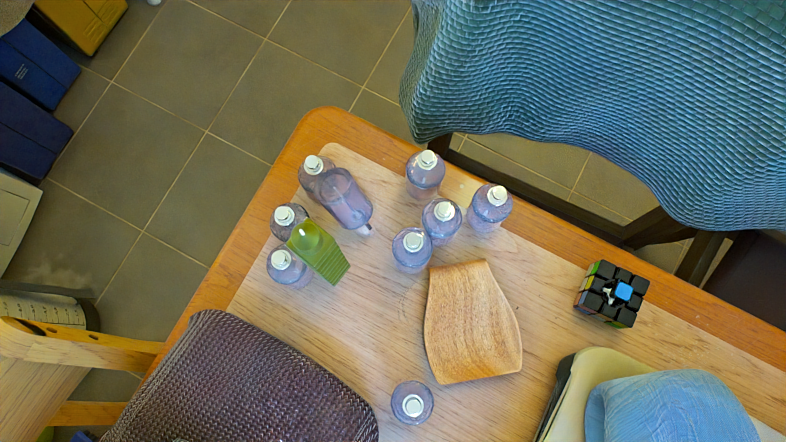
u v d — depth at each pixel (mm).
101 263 1374
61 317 1189
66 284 1365
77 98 1469
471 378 588
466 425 598
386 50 1483
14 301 1058
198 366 572
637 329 616
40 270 1373
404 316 624
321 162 573
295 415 559
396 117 1442
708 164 646
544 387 605
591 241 639
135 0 1527
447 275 612
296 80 1469
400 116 1443
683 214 724
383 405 604
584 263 633
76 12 1353
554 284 628
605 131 709
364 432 559
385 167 662
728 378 604
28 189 1342
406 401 529
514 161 1413
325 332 621
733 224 719
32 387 535
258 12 1513
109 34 1507
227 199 1404
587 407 521
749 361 607
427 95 686
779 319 858
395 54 1480
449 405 603
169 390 569
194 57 1488
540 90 678
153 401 566
